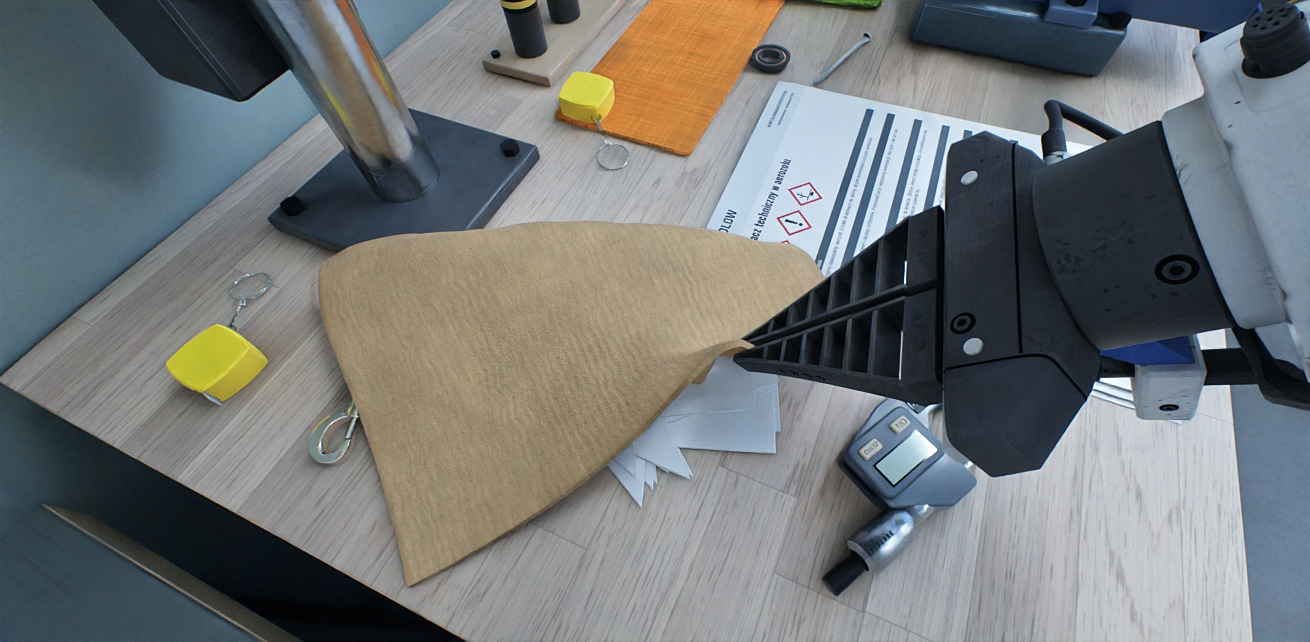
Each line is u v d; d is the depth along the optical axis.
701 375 0.310
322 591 0.681
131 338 0.344
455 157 0.405
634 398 0.267
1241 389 1.246
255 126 0.427
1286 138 0.107
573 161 0.419
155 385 0.326
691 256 0.317
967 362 0.161
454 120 0.449
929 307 0.191
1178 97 0.440
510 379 0.298
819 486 0.284
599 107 0.423
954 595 0.255
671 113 0.440
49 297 0.350
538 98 0.462
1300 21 0.105
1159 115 0.429
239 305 0.349
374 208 0.379
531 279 0.308
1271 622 1.003
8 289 0.331
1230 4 0.398
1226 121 0.115
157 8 0.259
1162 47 0.475
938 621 0.250
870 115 0.433
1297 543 1.072
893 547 0.250
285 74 0.435
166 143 0.379
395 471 0.288
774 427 0.300
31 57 0.307
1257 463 1.157
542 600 0.259
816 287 0.248
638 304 0.305
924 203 0.382
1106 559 0.262
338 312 0.315
